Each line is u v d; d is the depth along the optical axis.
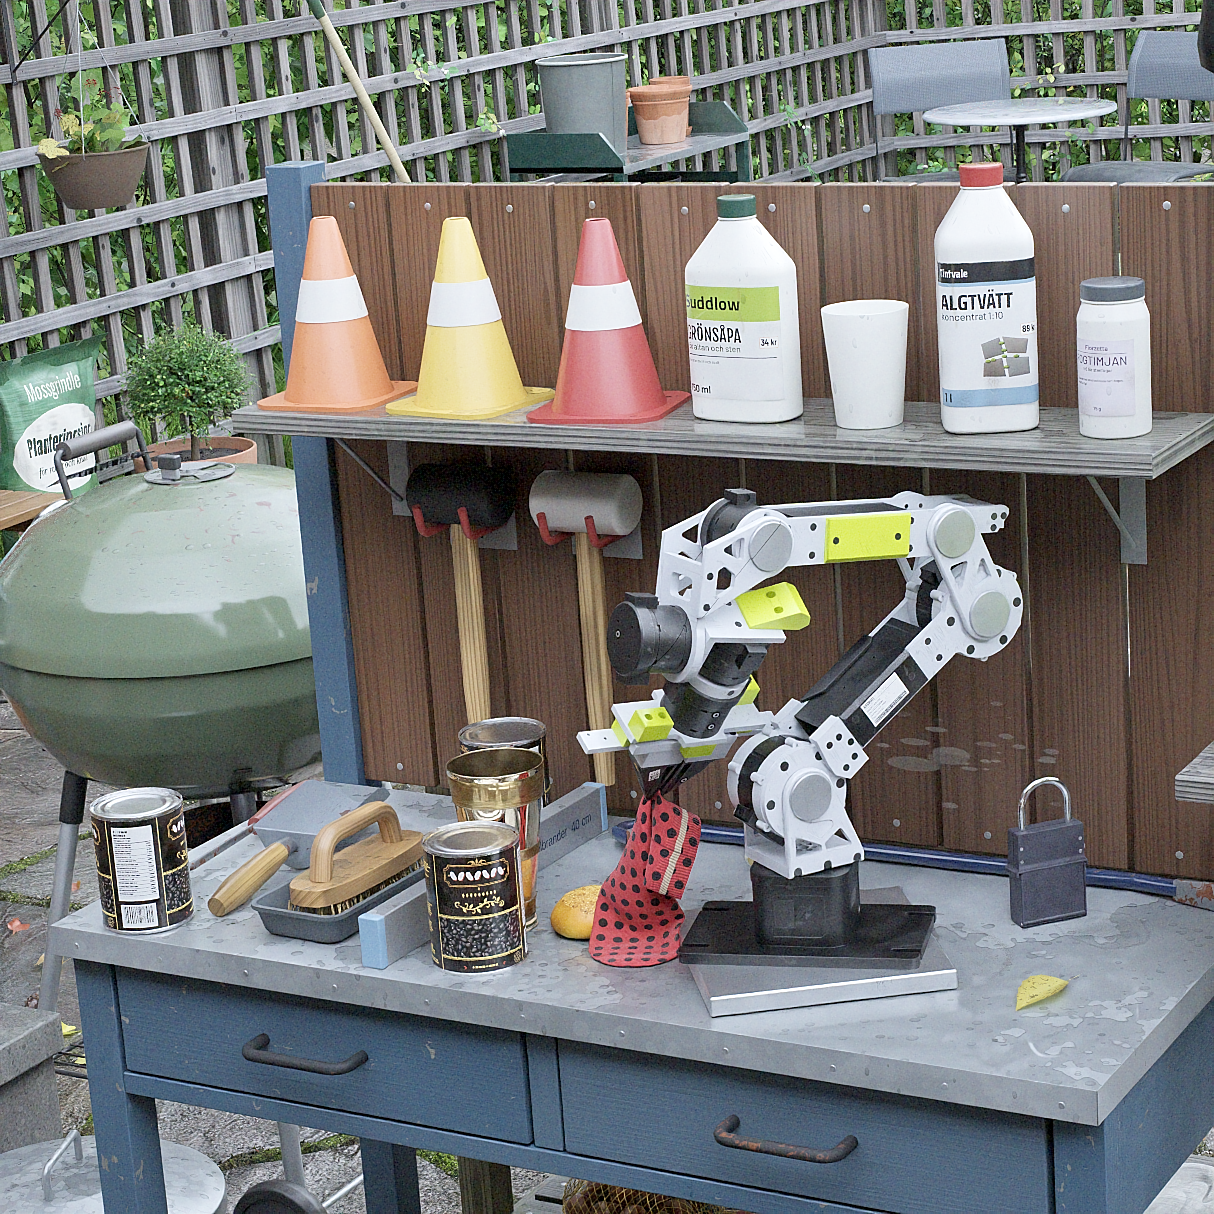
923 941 2.575
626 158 8.820
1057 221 2.650
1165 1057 2.508
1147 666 2.718
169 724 3.695
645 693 2.997
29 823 5.709
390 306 3.030
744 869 2.861
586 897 2.714
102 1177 2.929
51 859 5.496
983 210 2.565
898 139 11.416
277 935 2.776
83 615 3.686
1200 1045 2.587
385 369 2.971
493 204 2.937
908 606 2.633
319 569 3.147
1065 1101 2.342
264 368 8.069
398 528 3.097
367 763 3.197
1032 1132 2.390
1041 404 2.703
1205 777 2.415
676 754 2.583
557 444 2.770
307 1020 2.743
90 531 3.768
